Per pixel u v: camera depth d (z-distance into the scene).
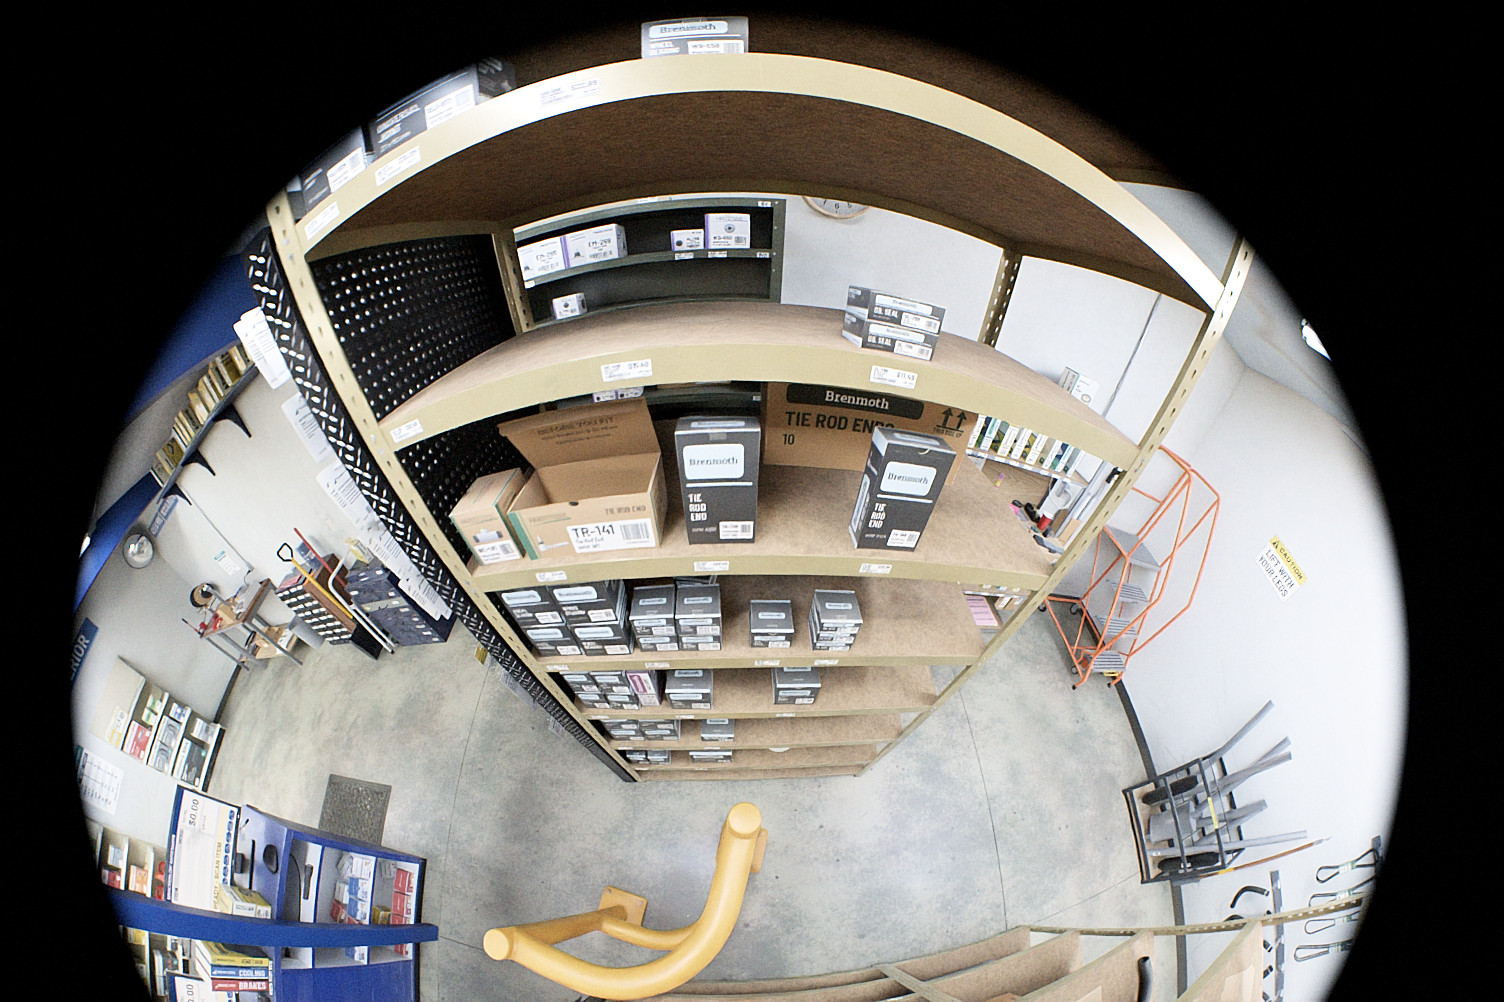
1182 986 0.867
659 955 1.458
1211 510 1.068
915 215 0.349
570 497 0.609
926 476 0.451
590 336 0.371
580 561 0.565
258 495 1.077
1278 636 0.700
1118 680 2.099
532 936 0.741
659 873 1.666
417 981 1.184
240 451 0.744
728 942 1.502
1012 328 0.944
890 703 1.126
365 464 0.315
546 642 0.785
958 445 0.627
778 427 0.641
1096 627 2.401
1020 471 1.628
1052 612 2.401
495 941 0.629
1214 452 0.892
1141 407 1.009
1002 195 0.160
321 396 0.202
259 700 2.023
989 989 0.969
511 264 0.413
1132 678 2.016
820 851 1.727
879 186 0.277
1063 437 0.331
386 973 0.972
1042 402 0.298
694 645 0.827
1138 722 1.939
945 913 1.528
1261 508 0.665
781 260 0.698
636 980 0.639
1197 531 1.231
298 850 0.824
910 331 0.277
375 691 2.134
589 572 0.585
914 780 1.903
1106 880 1.479
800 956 1.464
